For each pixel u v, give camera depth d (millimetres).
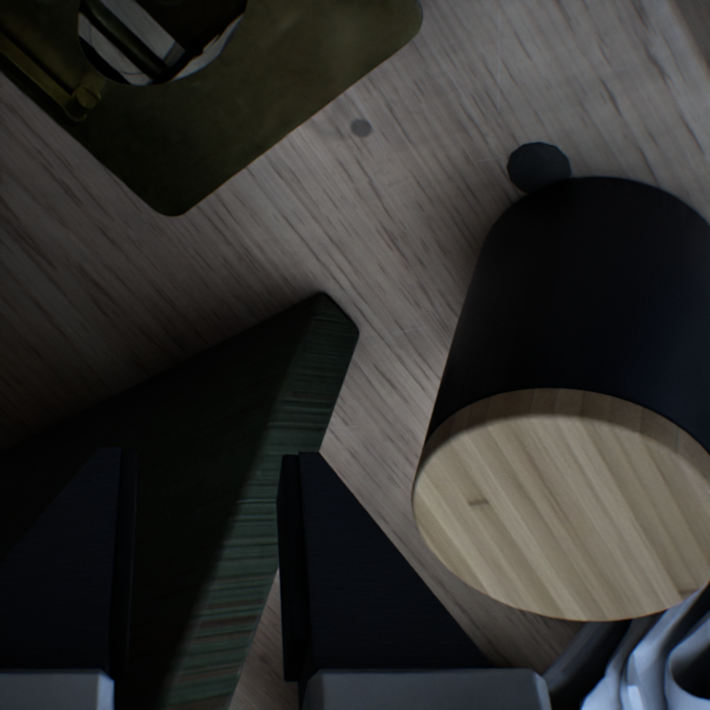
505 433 294
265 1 228
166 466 398
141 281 433
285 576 150
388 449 462
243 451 368
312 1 226
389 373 434
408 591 144
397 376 434
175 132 255
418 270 398
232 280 422
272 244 406
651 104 337
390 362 430
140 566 361
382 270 402
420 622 141
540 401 291
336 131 369
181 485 380
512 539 321
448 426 306
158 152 259
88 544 143
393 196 380
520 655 533
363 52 231
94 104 251
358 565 146
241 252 412
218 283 424
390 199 381
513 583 334
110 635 137
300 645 141
